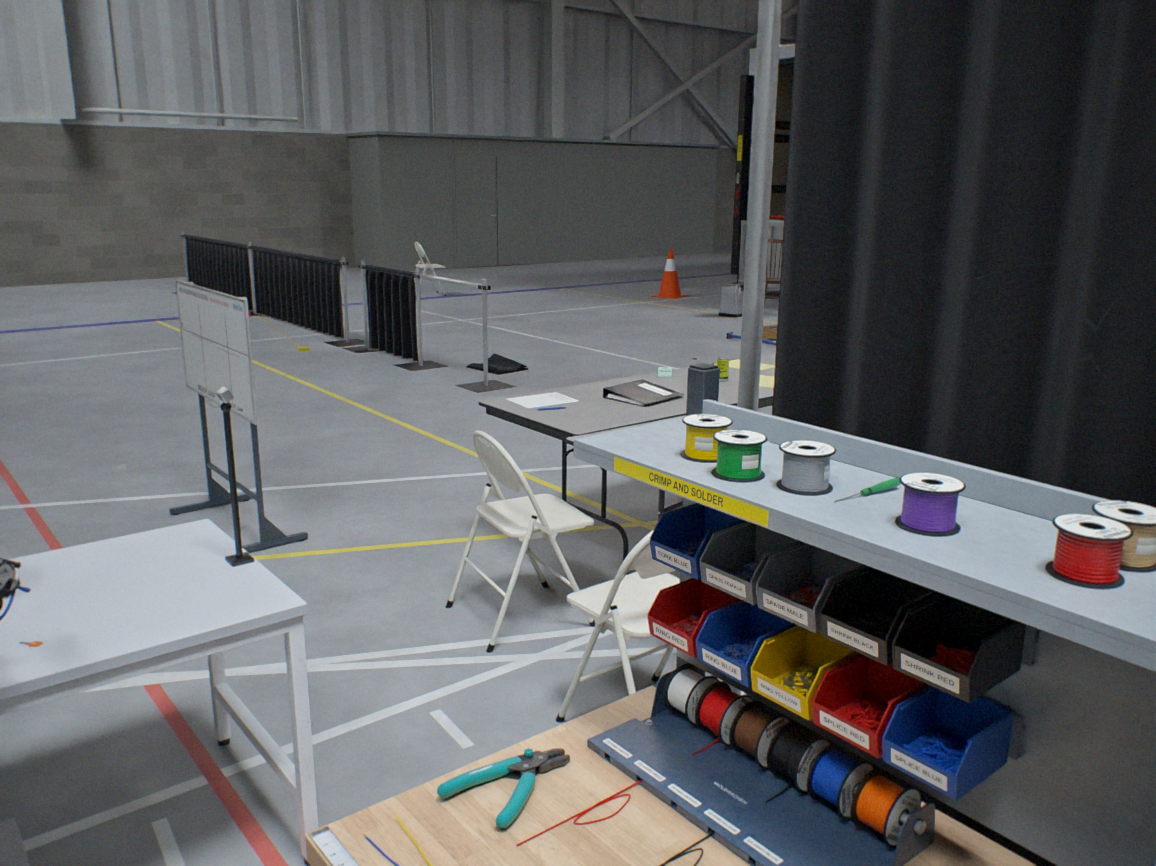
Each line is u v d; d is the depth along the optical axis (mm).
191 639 2158
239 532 2543
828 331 1615
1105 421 1253
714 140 24059
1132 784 1131
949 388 1411
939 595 1246
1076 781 1185
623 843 1329
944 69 1386
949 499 1102
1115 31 1171
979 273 1343
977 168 1322
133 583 2425
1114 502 1058
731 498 1249
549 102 20519
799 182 1560
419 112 18883
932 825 1322
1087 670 1152
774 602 1350
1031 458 1385
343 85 17819
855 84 1509
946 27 1371
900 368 1504
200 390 4907
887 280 1470
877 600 1358
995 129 1293
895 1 1378
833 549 1130
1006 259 1331
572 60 20881
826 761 1382
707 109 23230
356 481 5642
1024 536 1108
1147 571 1008
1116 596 950
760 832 1332
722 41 23579
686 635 1509
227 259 12854
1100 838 1172
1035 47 1258
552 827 1357
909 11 1371
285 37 16975
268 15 16746
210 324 4611
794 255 1591
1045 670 1194
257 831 2632
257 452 4479
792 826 1345
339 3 17454
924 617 1231
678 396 4573
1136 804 1131
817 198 1560
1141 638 869
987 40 1290
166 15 15725
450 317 12203
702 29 23091
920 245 1453
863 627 1296
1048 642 1185
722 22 23436
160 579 2450
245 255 12299
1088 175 1236
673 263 14376
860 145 1525
